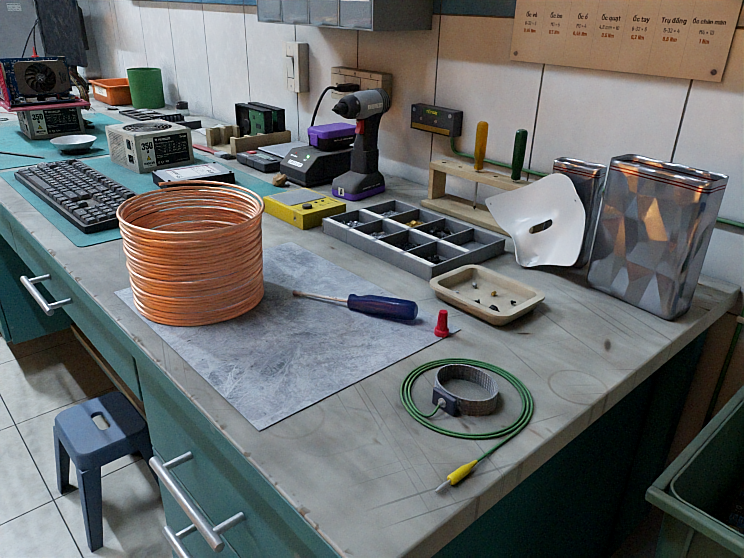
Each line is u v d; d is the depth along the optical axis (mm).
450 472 511
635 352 694
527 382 634
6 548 1410
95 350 1887
